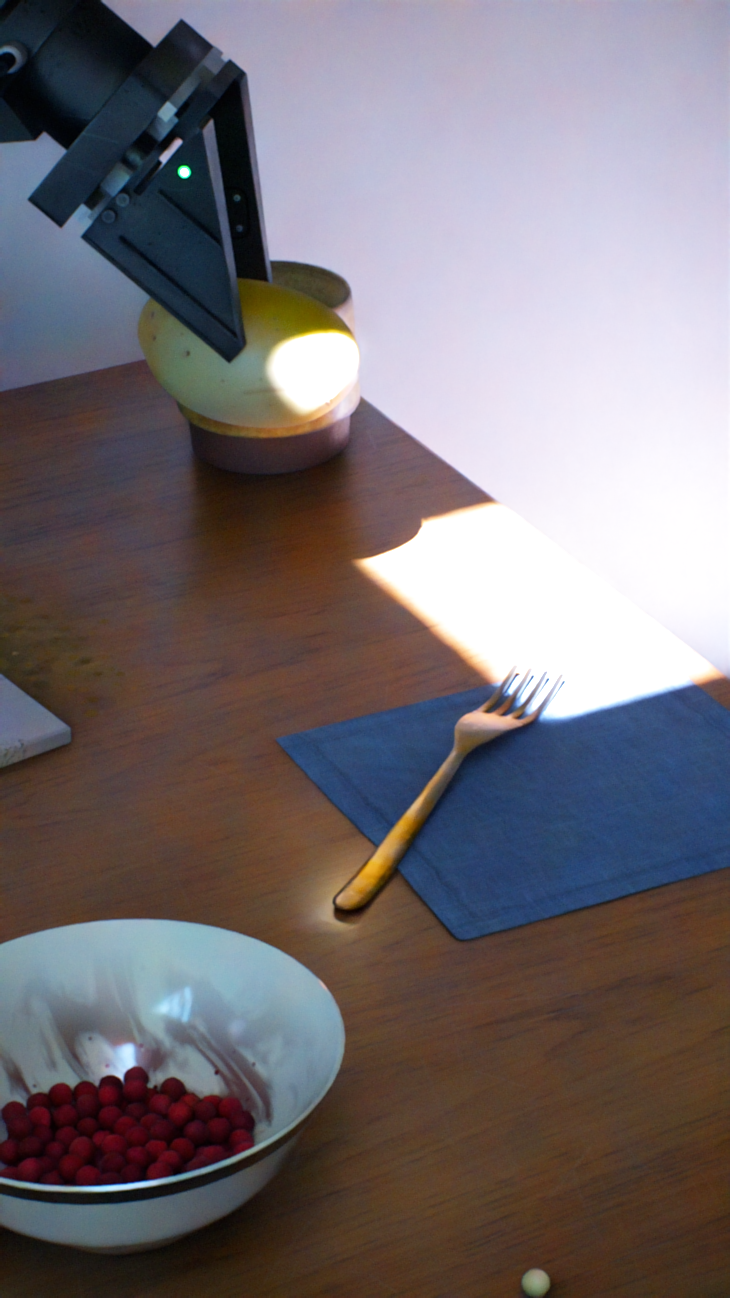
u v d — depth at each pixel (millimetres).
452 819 1265
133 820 1275
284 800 1285
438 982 1166
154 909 1217
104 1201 973
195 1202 987
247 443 1548
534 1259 1025
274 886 1228
